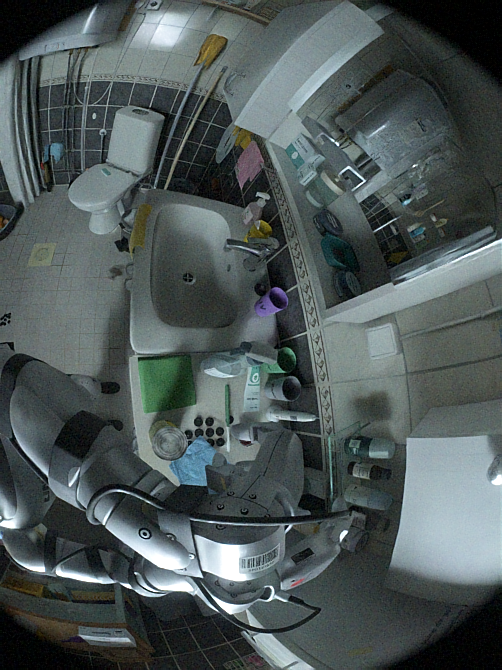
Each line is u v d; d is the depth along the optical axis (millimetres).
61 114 533
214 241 803
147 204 565
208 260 803
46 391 112
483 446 113
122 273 1307
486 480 94
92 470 92
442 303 273
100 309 1190
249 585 101
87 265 1190
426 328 301
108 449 108
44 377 118
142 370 478
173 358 515
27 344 897
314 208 443
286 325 674
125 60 359
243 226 756
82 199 846
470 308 224
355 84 169
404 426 332
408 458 200
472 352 223
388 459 350
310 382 581
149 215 579
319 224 401
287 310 669
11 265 881
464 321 232
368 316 375
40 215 1024
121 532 77
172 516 85
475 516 84
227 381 584
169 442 384
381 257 370
